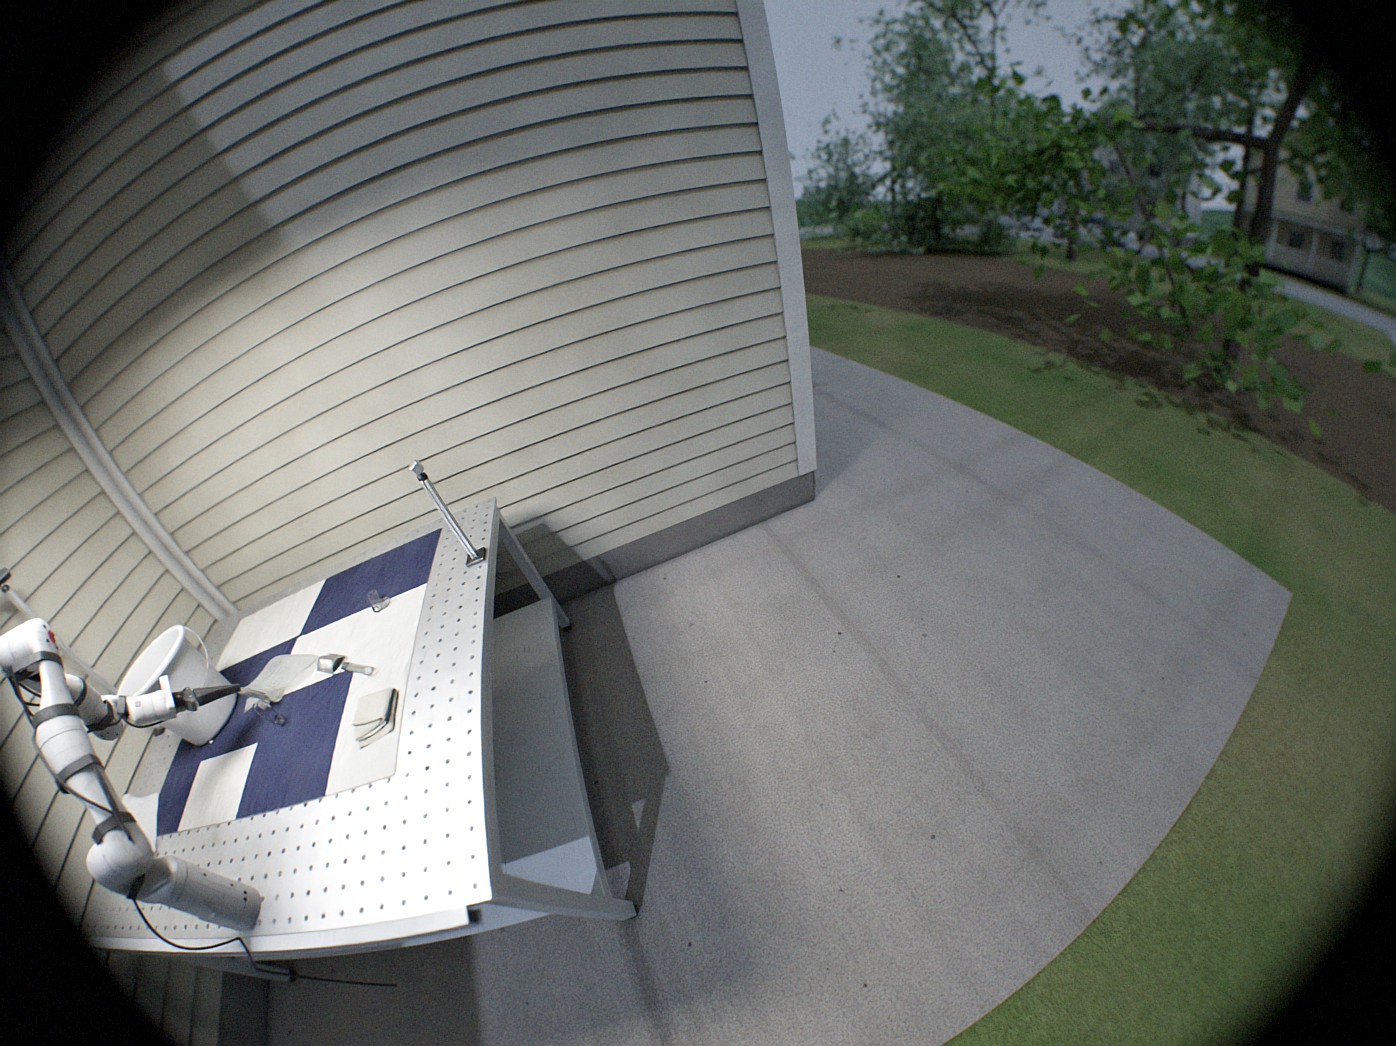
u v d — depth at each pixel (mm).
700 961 806
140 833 243
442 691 785
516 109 943
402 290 1098
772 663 1561
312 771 628
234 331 885
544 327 1360
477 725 711
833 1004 666
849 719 1320
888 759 1181
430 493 998
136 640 768
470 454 1479
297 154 727
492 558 1213
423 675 827
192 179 578
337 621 1027
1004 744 1112
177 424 888
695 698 1497
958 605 1586
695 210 1326
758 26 995
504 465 1558
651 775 1281
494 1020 659
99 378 640
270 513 1218
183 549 1067
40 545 451
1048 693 1195
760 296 1600
